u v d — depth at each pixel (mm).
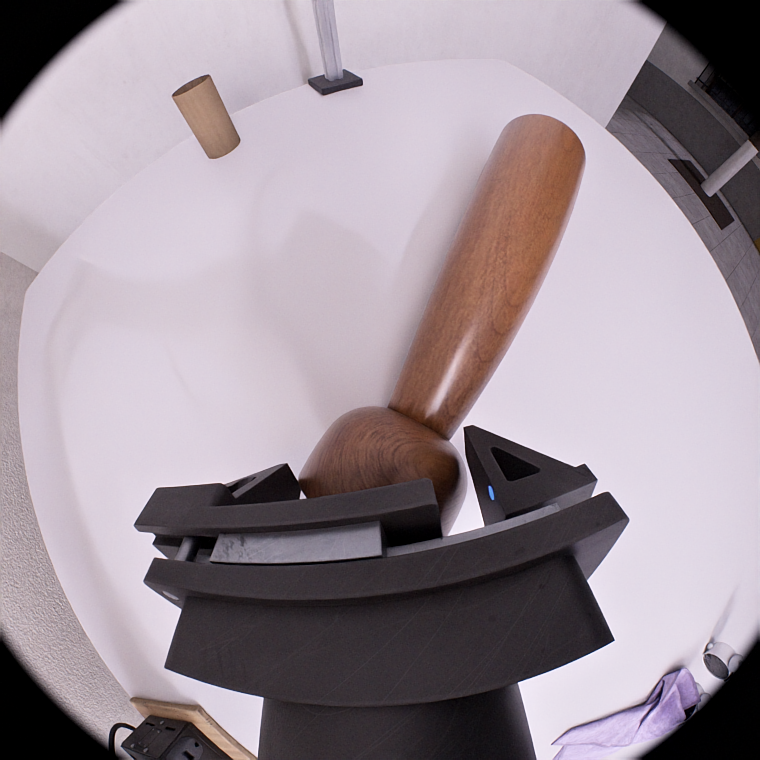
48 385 190
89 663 137
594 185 211
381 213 203
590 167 218
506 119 233
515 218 122
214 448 174
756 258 1262
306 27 236
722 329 178
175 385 183
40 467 172
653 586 137
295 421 176
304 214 206
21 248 247
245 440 175
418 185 209
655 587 136
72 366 192
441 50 347
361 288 191
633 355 177
